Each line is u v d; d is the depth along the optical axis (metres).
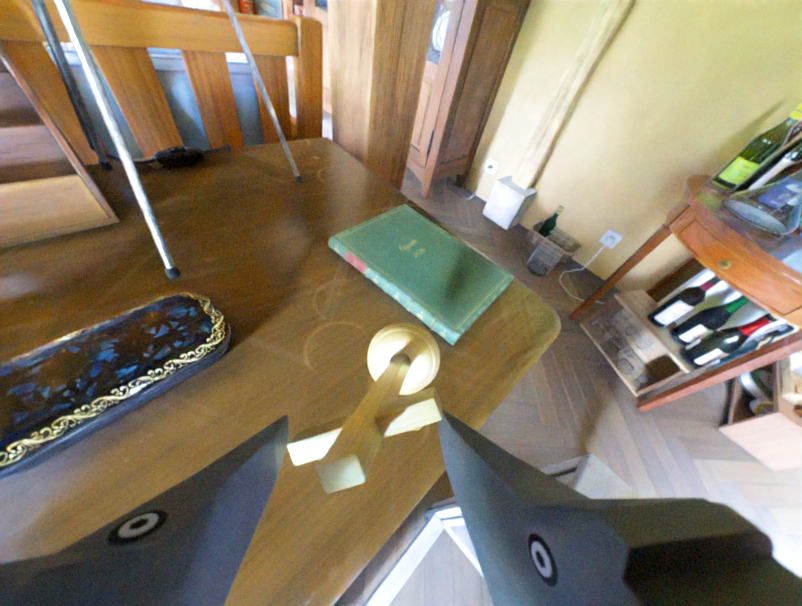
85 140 0.576
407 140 0.837
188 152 0.430
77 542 0.051
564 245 1.900
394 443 0.244
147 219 0.265
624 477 1.029
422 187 1.961
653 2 1.194
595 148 1.551
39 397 0.183
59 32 0.465
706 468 1.120
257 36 0.632
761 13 1.033
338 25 0.638
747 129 1.168
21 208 0.275
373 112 0.699
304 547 0.191
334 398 0.257
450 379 0.294
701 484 1.073
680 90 1.248
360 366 0.282
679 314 1.143
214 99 0.668
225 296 0.301
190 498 0.063
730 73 1.137
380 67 0.639
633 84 1.341
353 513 0.208
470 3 1.270
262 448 0.085
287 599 0.174
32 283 0.267
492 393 0.295
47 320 0.249
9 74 0.277
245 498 0.078
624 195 1.553
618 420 1.177
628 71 1.334
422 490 0.229
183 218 0.361
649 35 1.241
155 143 0.653
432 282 0.356
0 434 0.169
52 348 0.204
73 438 0.190
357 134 0.758
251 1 3.984
